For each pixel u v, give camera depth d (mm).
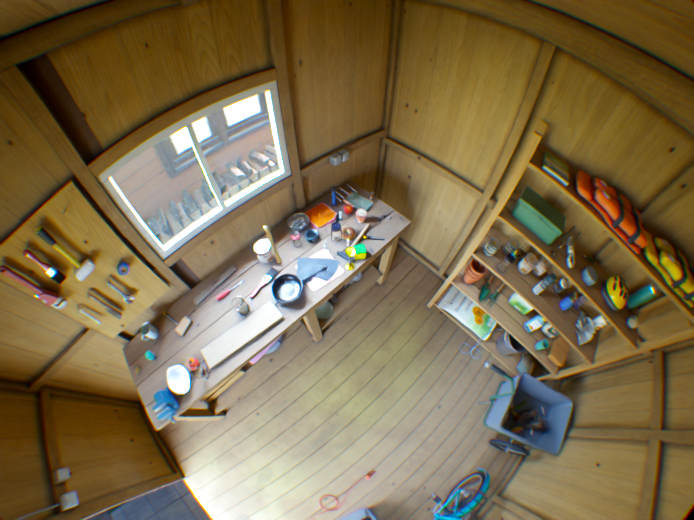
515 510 770
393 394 1739
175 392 917
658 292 536
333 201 1655
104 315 838
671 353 544
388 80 1405
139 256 943
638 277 702
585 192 655
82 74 329
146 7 323
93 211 596
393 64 1281
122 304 919
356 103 1392
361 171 1959
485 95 1026
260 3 578
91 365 897
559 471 778
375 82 1359
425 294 2251
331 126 1395
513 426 1265
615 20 156
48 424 497
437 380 1784
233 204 1220
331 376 1836
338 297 2009
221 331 1175
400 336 2026
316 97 1160
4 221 312
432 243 2211
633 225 504
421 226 2195
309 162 1467
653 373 601
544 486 777
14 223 345
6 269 326
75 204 514
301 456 1435
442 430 1525
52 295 514
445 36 923
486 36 761
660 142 387
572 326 1056
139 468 881
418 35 1028
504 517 800
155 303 1176
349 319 2124
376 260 2473
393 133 1761
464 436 1466
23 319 458
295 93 1055
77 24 223
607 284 778
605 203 597
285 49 829
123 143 579
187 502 1032
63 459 462
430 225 2094
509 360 1694
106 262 746
